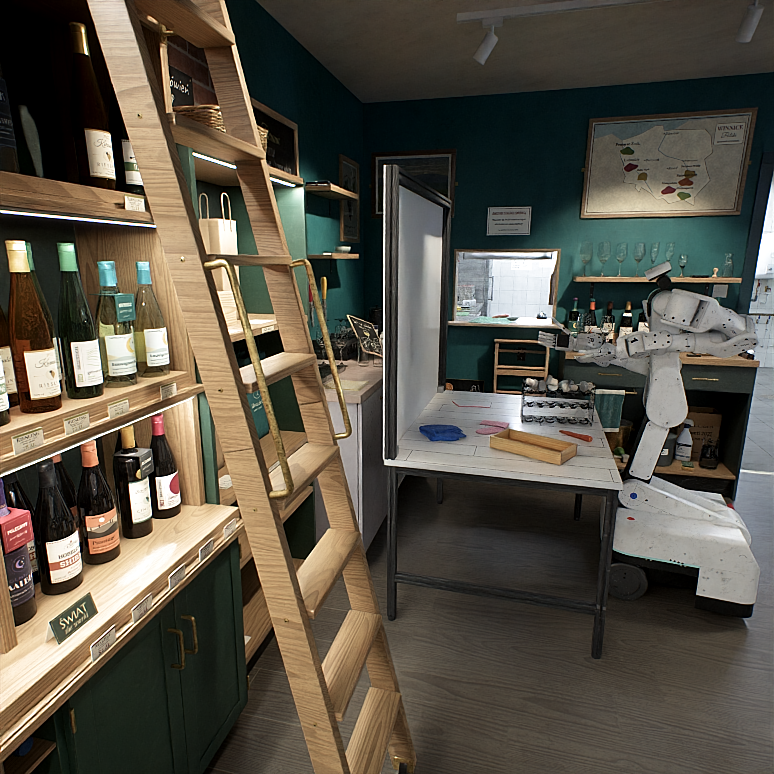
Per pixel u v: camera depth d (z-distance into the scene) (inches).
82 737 42.54
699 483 139.45
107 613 45.03
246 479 41.95
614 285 150.85
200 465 63.42
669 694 76.15
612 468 80.76
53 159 56.54
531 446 83.95
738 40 92.53
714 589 90.01
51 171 56.38
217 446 76.45
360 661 52.22
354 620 58.04
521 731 69.92
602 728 70.55
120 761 47.23
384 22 103.17
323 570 50.32
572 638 86.84
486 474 79.97
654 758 66.56
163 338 56.99
